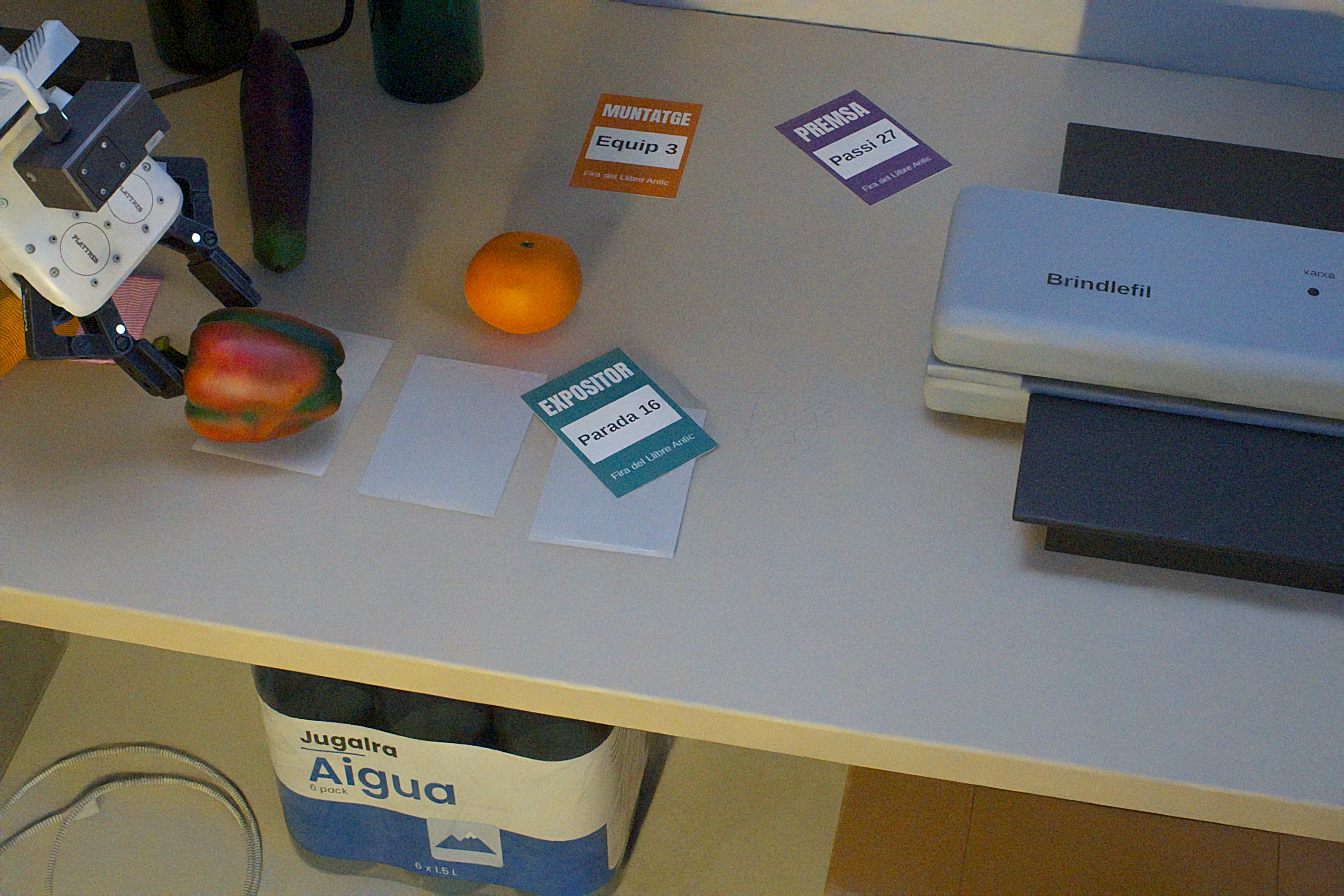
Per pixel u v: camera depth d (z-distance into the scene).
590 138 1.501
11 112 1.160
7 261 1.221
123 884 1.773
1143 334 1.248
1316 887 1.525
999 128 1.507
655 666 1.191
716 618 1.213
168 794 1.833
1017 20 1.556
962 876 1.536
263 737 1.874
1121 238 1.304
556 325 1.375
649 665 1.191
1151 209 1.323
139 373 1.261
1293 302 1.265
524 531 1.258
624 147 1.494
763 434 1.309
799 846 1.796
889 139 1.498
